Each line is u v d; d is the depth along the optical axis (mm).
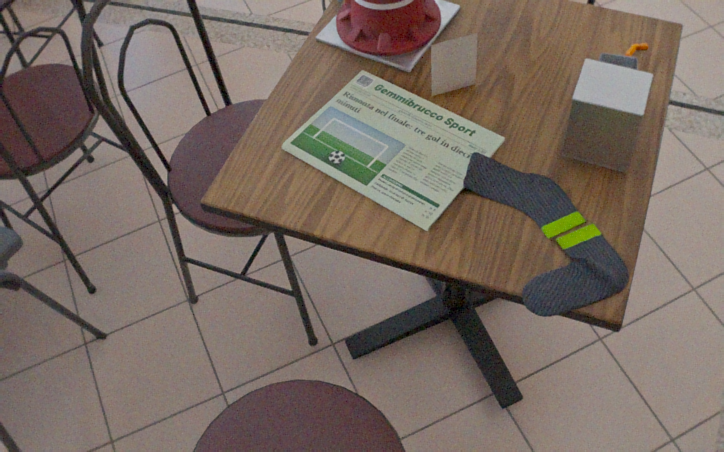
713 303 1850
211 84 2505
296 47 2577
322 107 1337
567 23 1426
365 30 1408
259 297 1989
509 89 1332
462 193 1202
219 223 1569
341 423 1281
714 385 1721
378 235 1168
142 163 1547
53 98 1854
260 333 1923
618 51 1368
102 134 2413
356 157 1258
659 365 1767
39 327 1991
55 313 2014
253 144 1307
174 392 1844
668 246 1965
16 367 1921
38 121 1808
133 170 2304
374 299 1954
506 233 1148
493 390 1744
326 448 1256
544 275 1093
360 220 1188
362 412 1291
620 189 1178
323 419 1288
